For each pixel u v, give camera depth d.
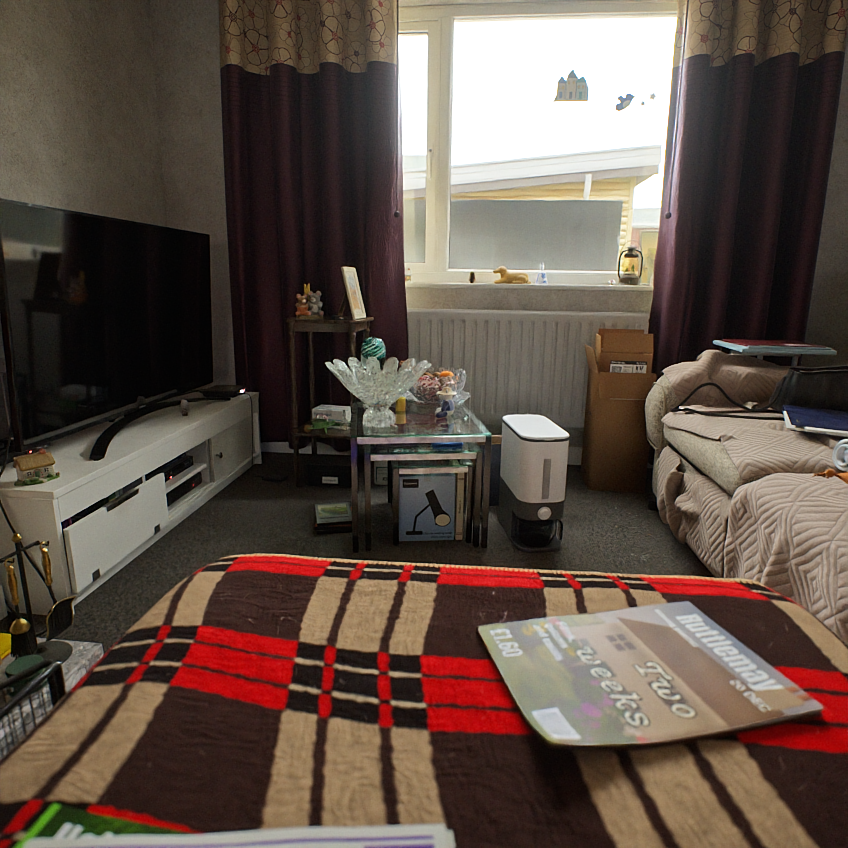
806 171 2.398
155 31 2.671
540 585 0.800
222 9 2.480
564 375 2.748
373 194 2.565
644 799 0.467
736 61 2.326
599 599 0.766
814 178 2.370
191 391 2.714
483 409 2.826
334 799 0.465
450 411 2.114
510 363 2.751
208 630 0.688
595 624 0.700
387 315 2.683
